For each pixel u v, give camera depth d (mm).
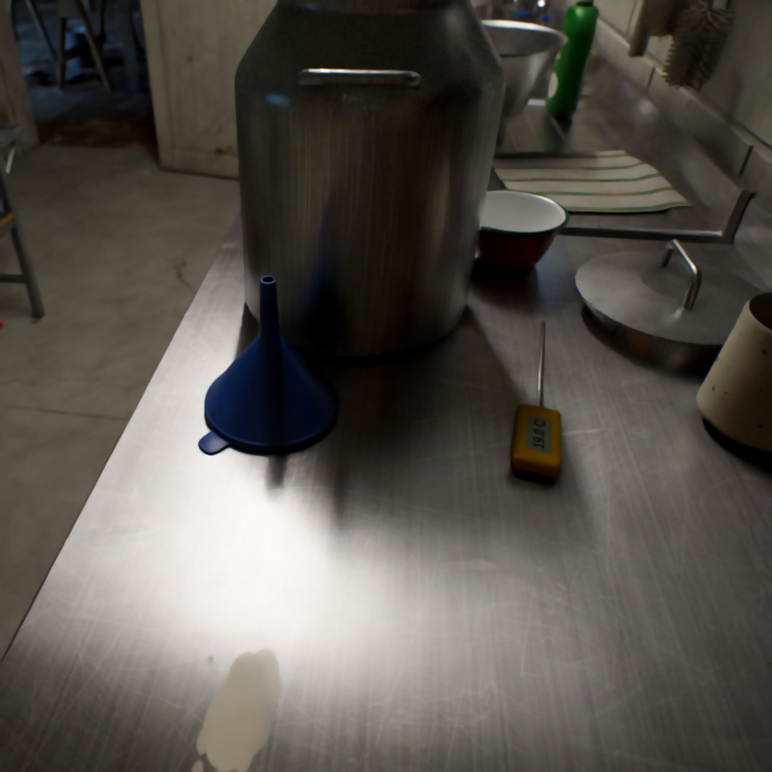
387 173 496
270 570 424
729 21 802
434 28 473
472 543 437
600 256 701
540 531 444
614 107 1226
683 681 359
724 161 836
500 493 472
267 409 509
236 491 480
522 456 479
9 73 3505
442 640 382
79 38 5284
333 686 362
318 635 387
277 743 339
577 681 361
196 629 392
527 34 1105
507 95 1002
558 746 334
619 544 433
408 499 469
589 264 686
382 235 526
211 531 451
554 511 457
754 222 726
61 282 2531
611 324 627
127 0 4415
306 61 482
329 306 573
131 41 4567
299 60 485
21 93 3633
